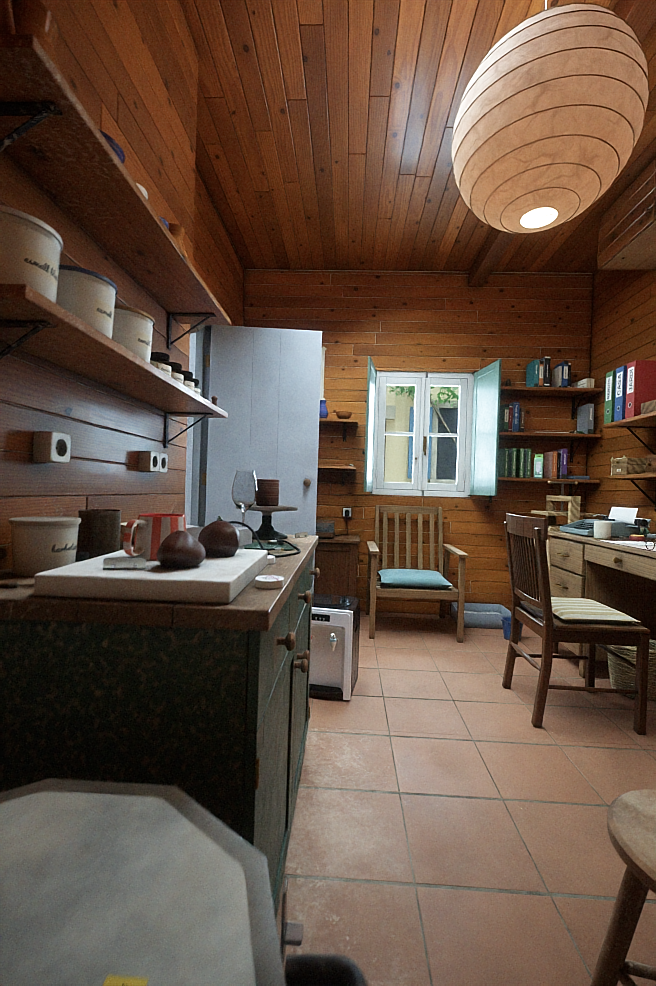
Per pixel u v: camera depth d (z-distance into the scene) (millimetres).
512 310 3472
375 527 3386
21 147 819
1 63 655
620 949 753
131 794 491
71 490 1066
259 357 2857
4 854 408
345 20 1649
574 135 1175
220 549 859
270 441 2866
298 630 1187
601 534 2273
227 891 378
